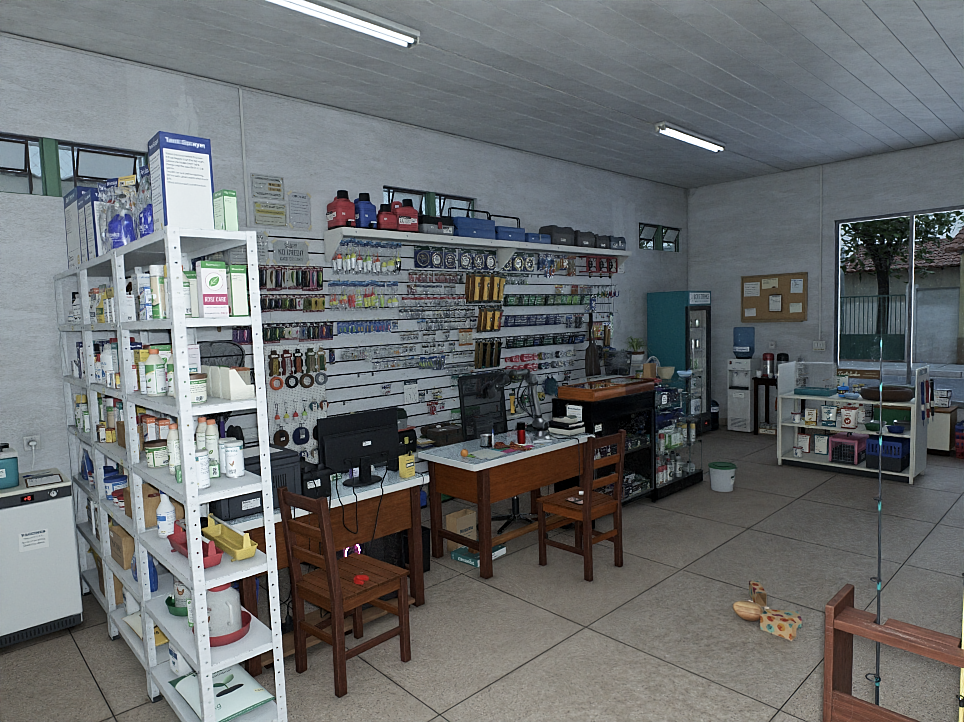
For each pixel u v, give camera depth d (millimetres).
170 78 4110
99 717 2607
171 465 2419
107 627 3398
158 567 3054
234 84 4392
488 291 6100
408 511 3482
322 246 4907
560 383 7009
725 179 8250
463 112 5196
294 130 4729
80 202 3316
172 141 2267
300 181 4779
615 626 3241
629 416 5435
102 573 3428
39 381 3677
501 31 3730
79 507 3805
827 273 7581
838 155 7094
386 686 2776
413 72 4309
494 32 3737
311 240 4840
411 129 5483
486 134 5853
